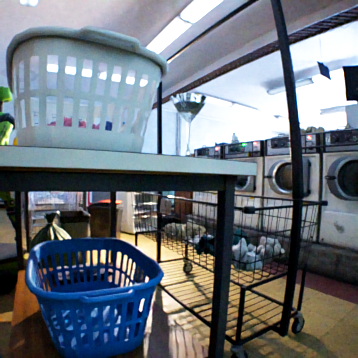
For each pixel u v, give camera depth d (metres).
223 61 4.069
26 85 0.490
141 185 0.556
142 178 0.557
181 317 1.355
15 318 0.839
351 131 1.817
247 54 3.659
